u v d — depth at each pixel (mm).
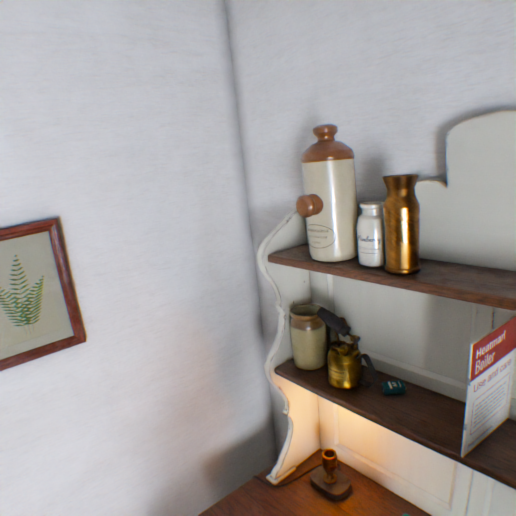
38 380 790
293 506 880
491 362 532
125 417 943
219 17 965
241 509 887
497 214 553
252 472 1287
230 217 1084
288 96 887
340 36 730
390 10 632
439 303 681
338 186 672
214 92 993
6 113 683
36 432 795
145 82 865
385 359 810
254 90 973
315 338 839
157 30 861
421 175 681
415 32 610
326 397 768
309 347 843
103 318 878
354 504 861
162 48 877
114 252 877
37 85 712
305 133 878
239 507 893
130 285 914
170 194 953
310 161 677
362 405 711
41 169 745
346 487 892
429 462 778
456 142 576
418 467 806
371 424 895
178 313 1014
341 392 764
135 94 854
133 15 816
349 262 704
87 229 828
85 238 828
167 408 1025
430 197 638
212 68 977
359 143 770
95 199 831
